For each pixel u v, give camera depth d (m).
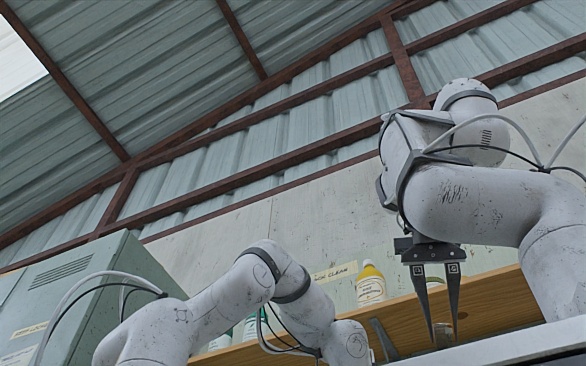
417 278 0.863
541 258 0.417
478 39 2.786
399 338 1.287
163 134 3.729
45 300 1.517
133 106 3.583
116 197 3.214
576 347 0.219
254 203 2.346
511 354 0.229
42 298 1.536
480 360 0.234
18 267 3.084
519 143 1.807
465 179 0.469
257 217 2.237
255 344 1.324
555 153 0.485
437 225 0.470
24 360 1.309
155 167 3.476
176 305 0.622
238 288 0.770
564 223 0.424
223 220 2.357
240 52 3.604
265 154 2.845
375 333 1.279
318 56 3.573
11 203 3.672
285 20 3.590
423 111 0.663
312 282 0.884
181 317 0.613
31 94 3.375
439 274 1.486
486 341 0.240
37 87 3.364
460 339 1.280
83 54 3.374
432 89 2.533
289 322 0.901
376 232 1.788
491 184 0.466
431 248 0.869
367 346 0.896
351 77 3.035
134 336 0.581
